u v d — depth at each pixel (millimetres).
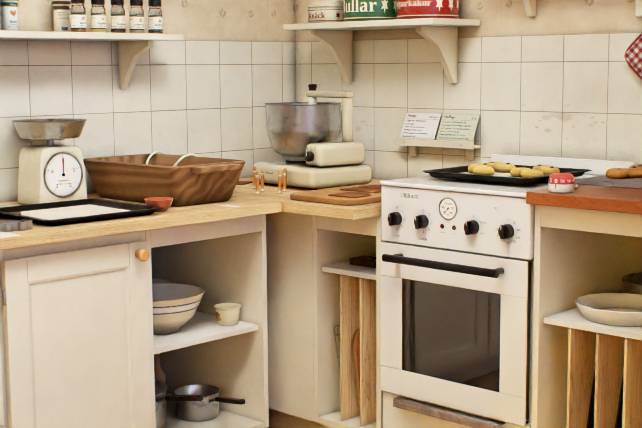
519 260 2915
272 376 3637
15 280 2770
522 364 2936
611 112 3334
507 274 2941
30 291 2810
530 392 2980
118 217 2996
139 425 3085
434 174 3208
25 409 2821
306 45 4168
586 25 3372
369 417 3435
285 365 3589
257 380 3465
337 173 3641
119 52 3633
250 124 4077
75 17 3350
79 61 3534
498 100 3605
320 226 3422
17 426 2808
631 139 3297
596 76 3356
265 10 4094
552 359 2975
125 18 3655
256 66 4075
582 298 2975
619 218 2723
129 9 3664
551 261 2931
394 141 3851
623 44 3286
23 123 3234
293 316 3542
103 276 2967
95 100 3589
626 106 3298
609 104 3336
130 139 3700
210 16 3911
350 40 4000
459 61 3696
